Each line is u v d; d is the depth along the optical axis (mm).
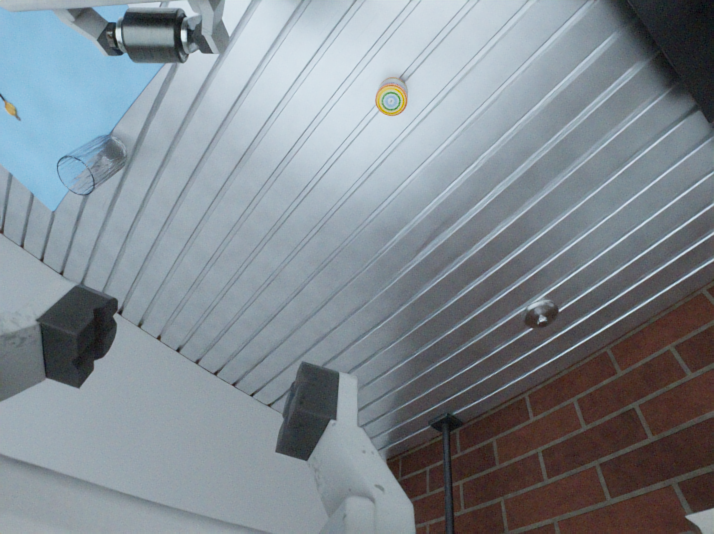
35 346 72
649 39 418
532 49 448
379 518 63
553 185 548
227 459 791
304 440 85
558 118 491
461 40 456
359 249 650
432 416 888
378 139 543
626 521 552
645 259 588
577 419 740
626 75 456
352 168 572
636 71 442
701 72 391
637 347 722
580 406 753
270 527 751
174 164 603
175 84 529
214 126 560
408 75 500
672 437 572
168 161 602
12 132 600
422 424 911
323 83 508
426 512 902
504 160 535
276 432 914
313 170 582
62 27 494
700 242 557
